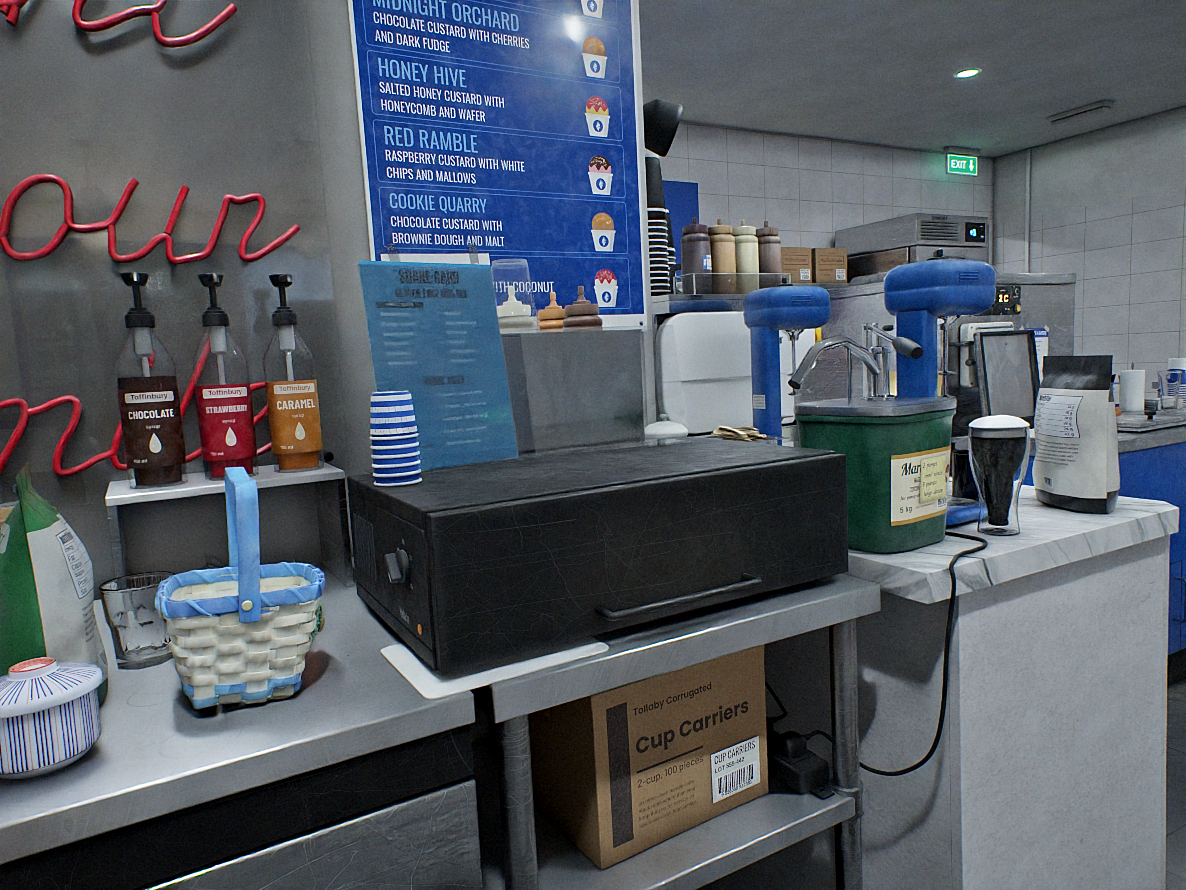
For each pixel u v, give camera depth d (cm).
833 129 508.9
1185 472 261.7
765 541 104.3
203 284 117.3
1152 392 538.7
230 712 80.3
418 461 102.8
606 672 89.4
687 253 183.4
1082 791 133.3
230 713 80.1
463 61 148.1
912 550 118.8
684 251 184.1
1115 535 129.4
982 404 265.5
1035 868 127.8
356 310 142.1
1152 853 146.0
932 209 587.5
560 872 100.8
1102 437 134.9
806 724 144.0
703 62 379.2
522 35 153.5
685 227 183.7
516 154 154.6
